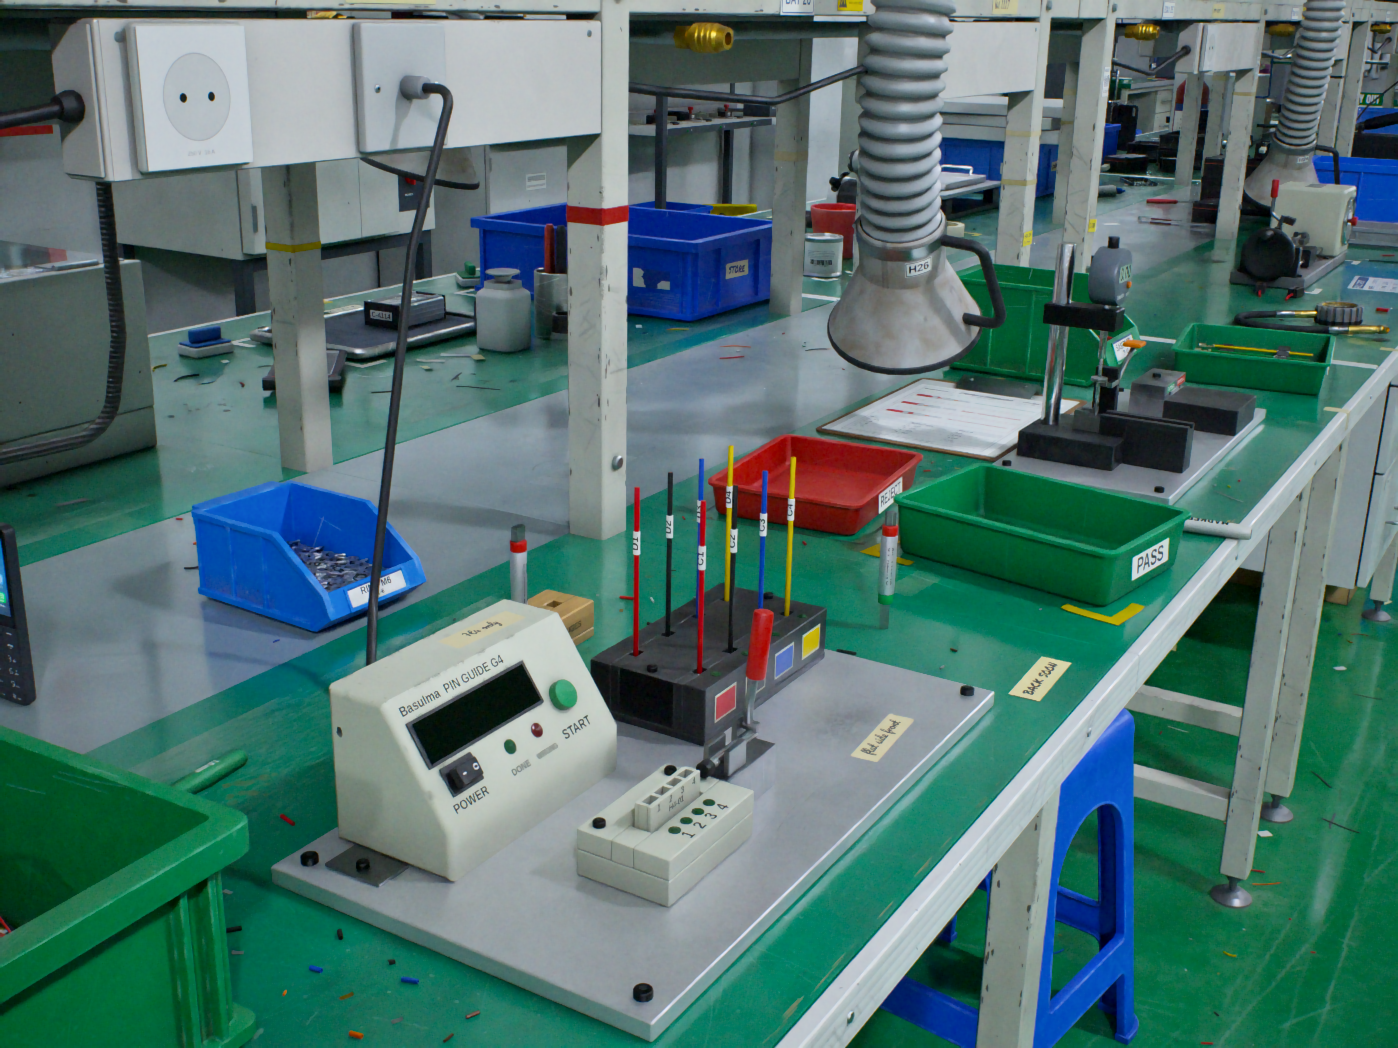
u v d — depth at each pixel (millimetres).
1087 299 2100
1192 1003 2061
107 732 1012
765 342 2226
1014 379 2030
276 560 1178
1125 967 1942
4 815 758
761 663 906
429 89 1040
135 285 1588
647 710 998
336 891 814
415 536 1393
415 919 791
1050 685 1108
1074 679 1121
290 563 1164
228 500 1243
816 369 2067
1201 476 1611
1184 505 1523
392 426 1066
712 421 1798
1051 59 3224
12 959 573
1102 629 1213
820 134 7749
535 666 910
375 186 4594
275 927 802
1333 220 2946
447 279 2669
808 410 1856
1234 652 3199
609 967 755
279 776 958
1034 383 2010
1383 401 2837
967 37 1889
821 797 921
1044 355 2007
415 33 1051
